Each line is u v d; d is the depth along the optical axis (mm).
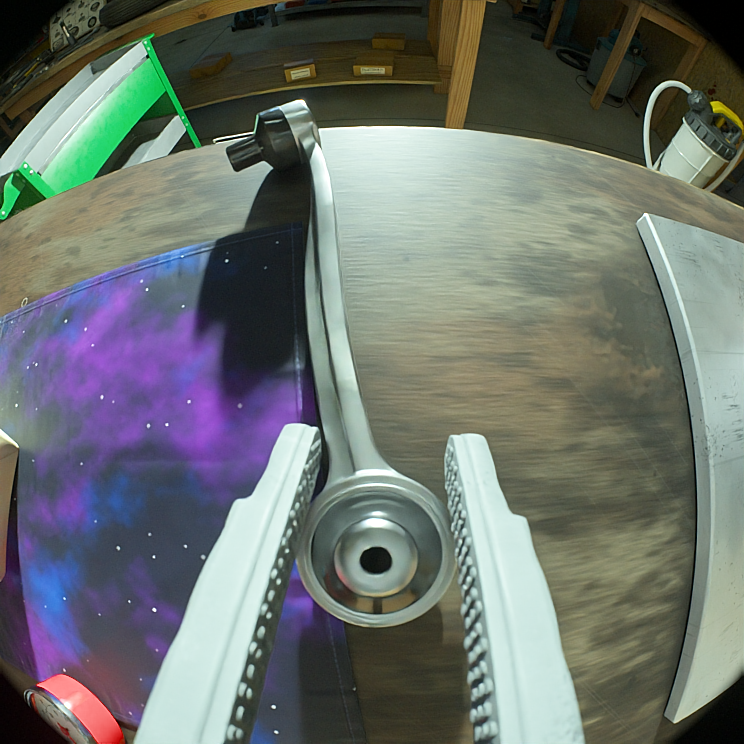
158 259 160
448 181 168
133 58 659
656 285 148
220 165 181
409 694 101
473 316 145
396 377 138
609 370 136
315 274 132
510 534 68
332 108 1515
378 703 100
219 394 137
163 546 119
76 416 137
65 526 120
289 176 173
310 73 1273
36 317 156
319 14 2097
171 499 125
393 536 88
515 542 66
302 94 1580
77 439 133
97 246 169
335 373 115
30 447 132
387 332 144
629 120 1535
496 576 59
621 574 110
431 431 132
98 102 634
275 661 105
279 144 145
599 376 135
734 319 126
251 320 146
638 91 1515
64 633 102
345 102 1529
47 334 152
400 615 87
